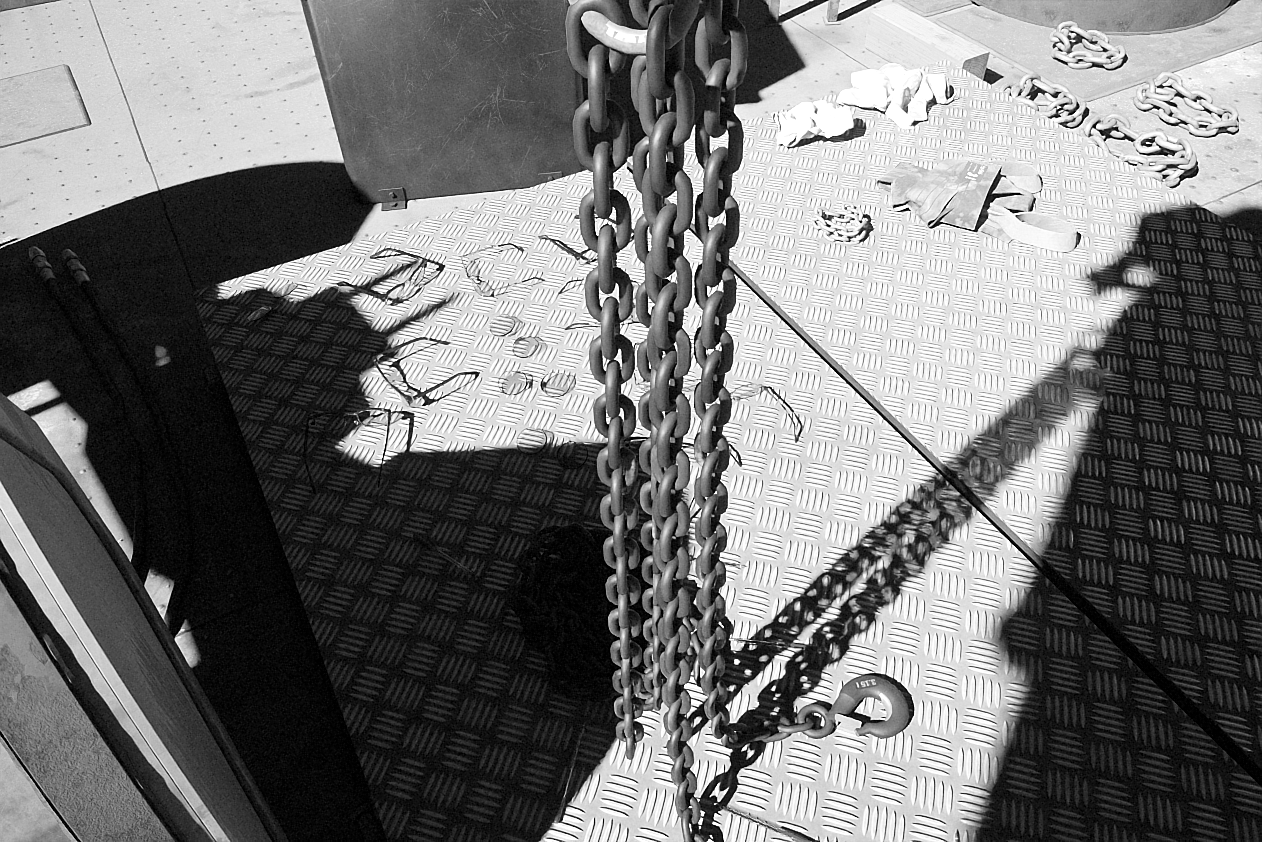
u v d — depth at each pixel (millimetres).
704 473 830
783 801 1205
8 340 2060
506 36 2141
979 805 1196
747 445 1627
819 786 1217
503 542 1496
